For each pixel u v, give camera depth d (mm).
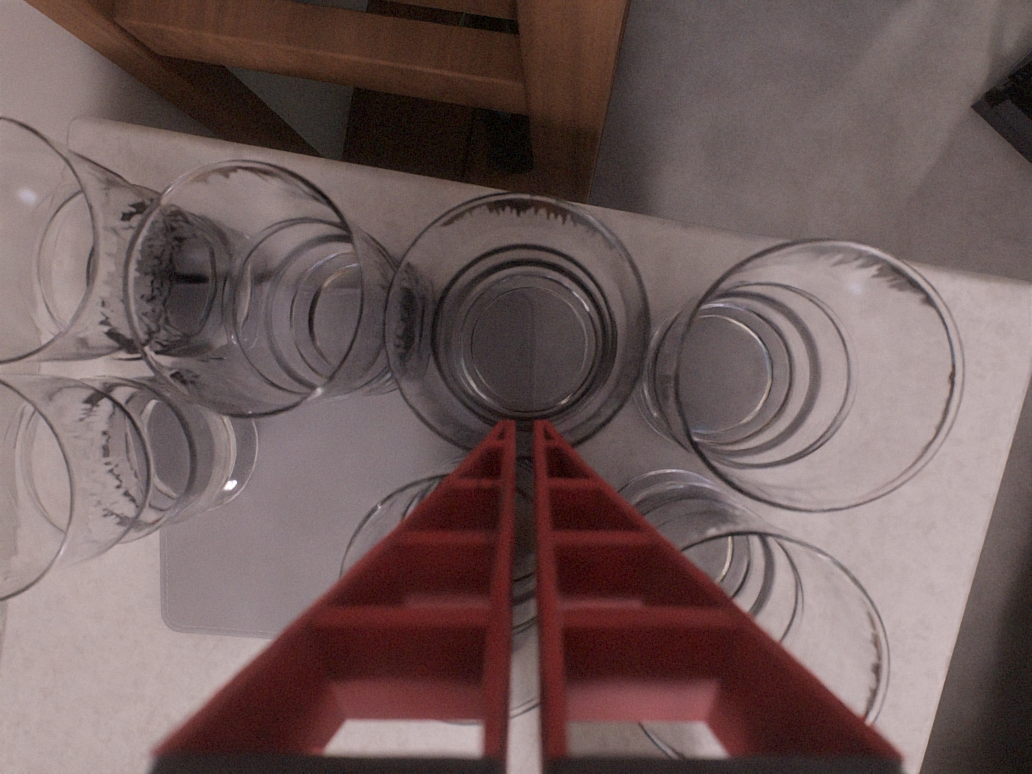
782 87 1004
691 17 1013
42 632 268
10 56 266
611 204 1049
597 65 209
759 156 1016
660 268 227
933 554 223
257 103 379
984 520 221
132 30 267
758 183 1019
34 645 269
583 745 243
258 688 55
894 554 224
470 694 69
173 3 256
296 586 248
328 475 243
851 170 1001
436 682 68
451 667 66
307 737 66
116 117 329
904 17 976
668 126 1029
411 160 584
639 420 232
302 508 246
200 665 260
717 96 1017
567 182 344
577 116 254
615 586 80
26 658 270
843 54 990
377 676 67
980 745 1042
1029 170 971
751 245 223
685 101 1023
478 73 244
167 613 256
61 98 294
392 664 65
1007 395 216
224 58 276
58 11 256
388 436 239
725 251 224
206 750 51
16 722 273
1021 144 955
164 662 262
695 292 226
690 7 1012
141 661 263
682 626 60
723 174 1024
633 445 233
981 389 217
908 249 1000
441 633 62
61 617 266
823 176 1007
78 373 257
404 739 252
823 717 52
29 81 277
